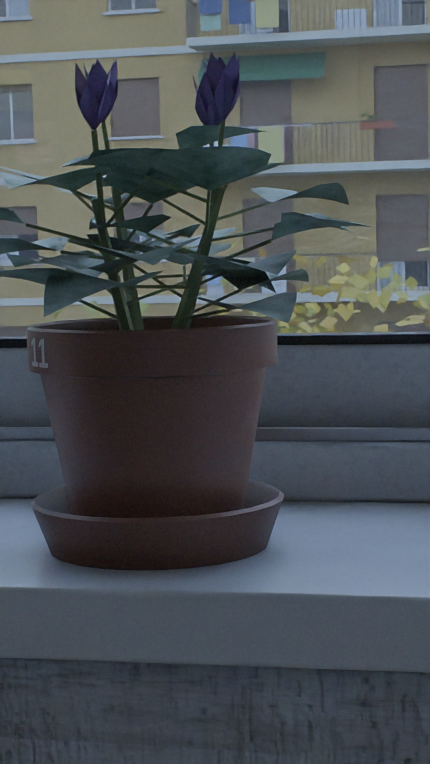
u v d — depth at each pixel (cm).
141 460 61.8
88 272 69.7
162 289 64.4
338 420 78.7
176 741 60.4
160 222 63.1
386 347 77.8
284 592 57.5
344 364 78.3
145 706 60.5
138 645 58.7
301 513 73.6
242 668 59.4
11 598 59.6
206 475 62.7
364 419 78.4
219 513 61.7
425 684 58.0
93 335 60.6
